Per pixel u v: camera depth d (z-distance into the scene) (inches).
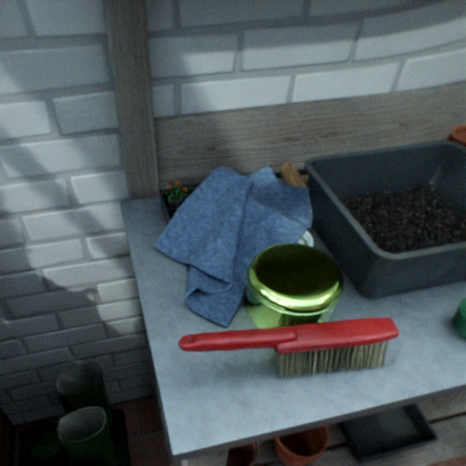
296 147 32.87
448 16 29.92
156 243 27.46
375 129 33.35
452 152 29.26
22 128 28.25
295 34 27.88
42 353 45.98
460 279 25.34
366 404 20.28
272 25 27.26
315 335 20.08
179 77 28.28
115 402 57.32
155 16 25.26
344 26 28.29
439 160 29.96
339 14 27.78
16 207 32.37
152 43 26.30
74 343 45.99
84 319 43.54
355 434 46.14
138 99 26.79
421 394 20.61
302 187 29.42
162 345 22.71
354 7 27.67
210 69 28.28
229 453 44.82
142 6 23.14
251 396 20.61
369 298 24.95
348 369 21.62
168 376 21.40
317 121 31.62
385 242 28.15
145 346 49.71
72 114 28.29
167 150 30.47
